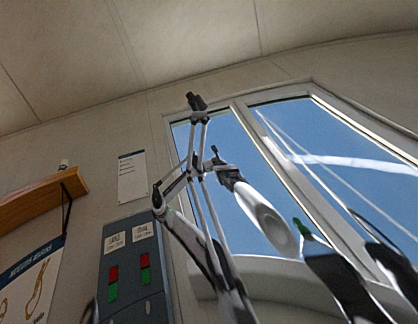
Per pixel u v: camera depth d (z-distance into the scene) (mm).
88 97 2324
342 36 2105
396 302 1076
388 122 1551
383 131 1516
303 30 2077
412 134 1500
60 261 1413
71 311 1296
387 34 2076
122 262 1210
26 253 1526
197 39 2090
